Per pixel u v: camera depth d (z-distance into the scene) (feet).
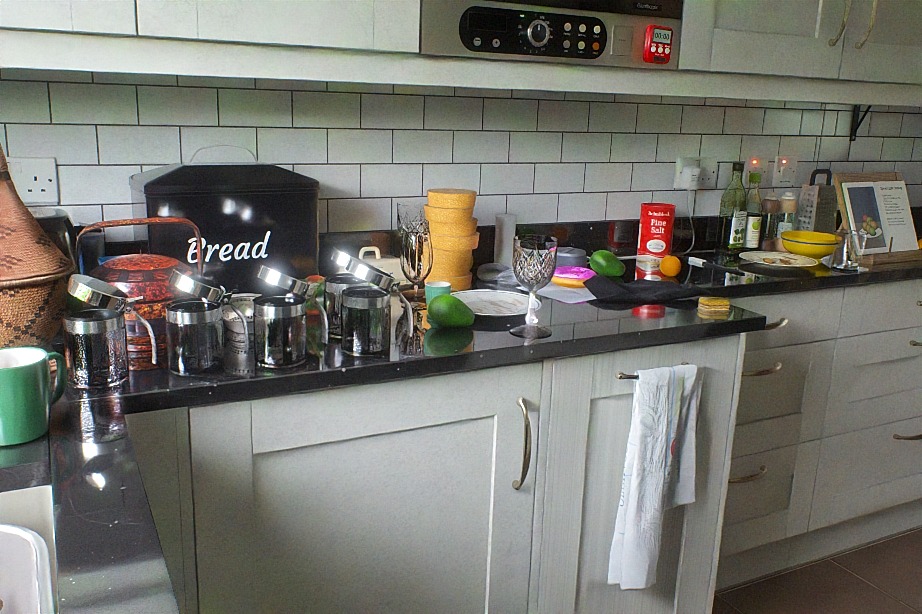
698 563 5.789
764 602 7.350
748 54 5.939
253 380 3.878
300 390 4.000
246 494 4.084
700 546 5.756
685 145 7.360
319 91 5.745
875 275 7.064
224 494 4.031
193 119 5.403
